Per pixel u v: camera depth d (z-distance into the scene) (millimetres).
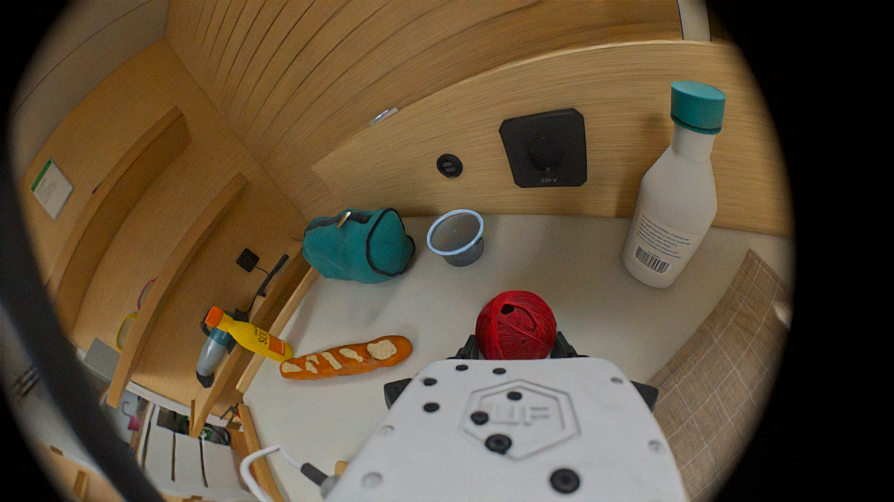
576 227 181
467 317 207
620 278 123
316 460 176
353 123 519
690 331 52
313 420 221
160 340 519
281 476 174
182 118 390
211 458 842
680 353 53
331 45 351
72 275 193
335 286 394
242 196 748
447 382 77
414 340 227
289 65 412
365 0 248
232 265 748
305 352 321
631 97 67
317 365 250
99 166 287
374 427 179
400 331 246
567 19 150
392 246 256
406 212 393
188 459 674
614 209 148
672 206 55
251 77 457
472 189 261
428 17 257
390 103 448
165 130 354
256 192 788
